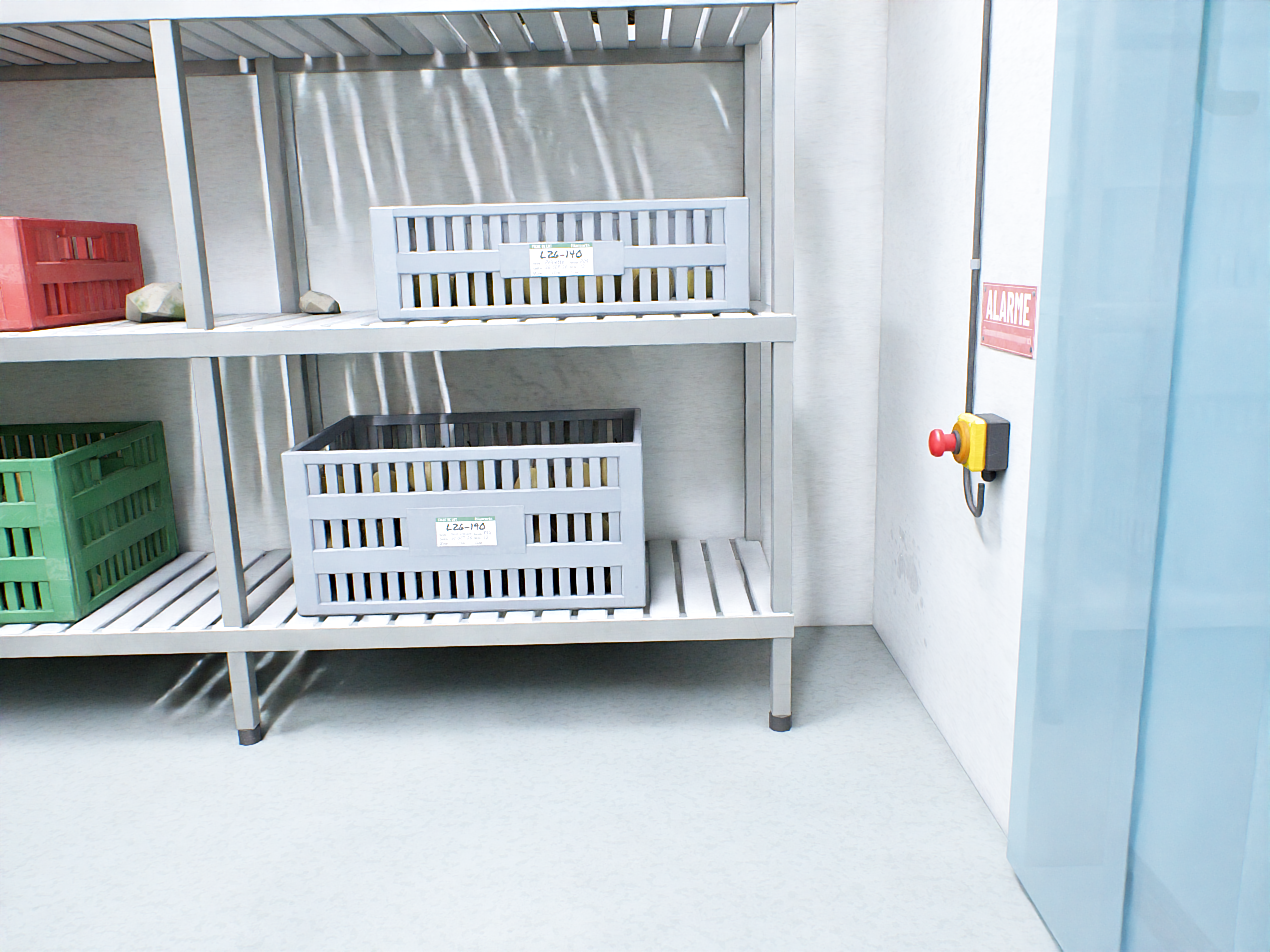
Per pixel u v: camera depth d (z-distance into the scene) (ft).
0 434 6.718
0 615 5.660
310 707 6.188
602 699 6.191
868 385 6.925
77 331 5.240
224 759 5.567
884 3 6.394
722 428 6.987
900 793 5.037
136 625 5.643
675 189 6.638
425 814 4.961
